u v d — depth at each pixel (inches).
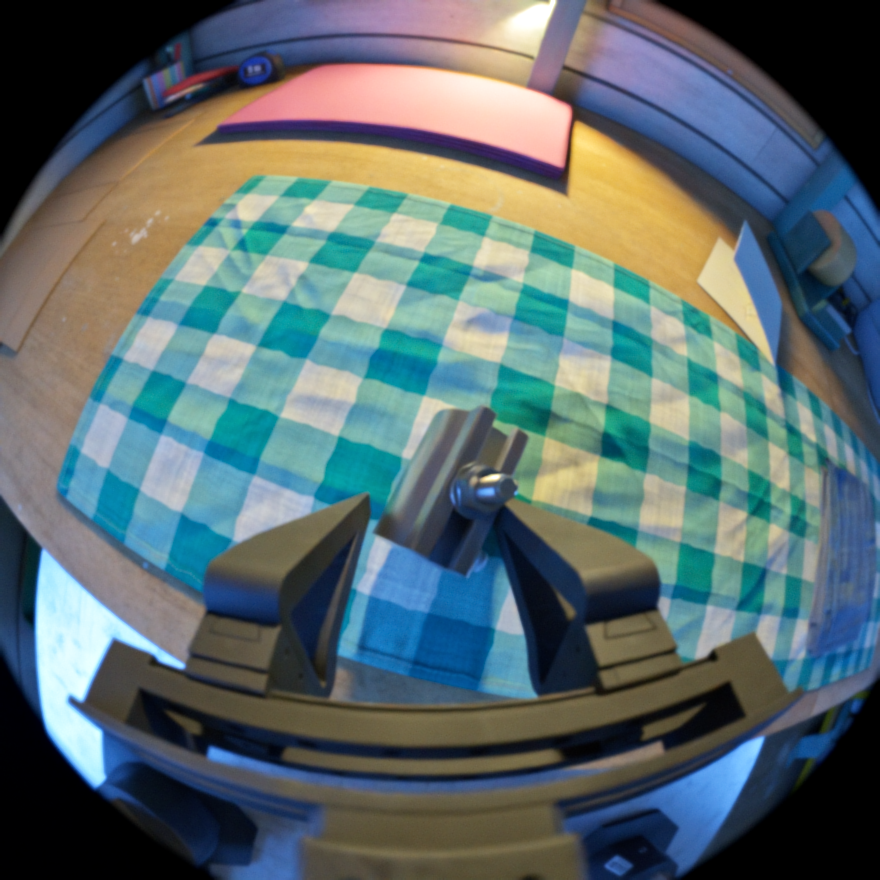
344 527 4.36
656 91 11.60
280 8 8.75
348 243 8.25
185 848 4.00
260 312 7.35
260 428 6.61
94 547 5.30
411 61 14.19
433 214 8.95
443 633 5.97
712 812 8.60
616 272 9.24
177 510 5.89
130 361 6.59
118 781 4.72
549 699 2.22
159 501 5.87
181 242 7.90
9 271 6.70
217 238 7.93
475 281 8.31
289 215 8.41
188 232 8.05
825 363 10.93
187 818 5.48
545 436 7.32
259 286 7.59
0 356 5.79
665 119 13.20
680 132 13.53
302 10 9.37
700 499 7.42
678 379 8.36
